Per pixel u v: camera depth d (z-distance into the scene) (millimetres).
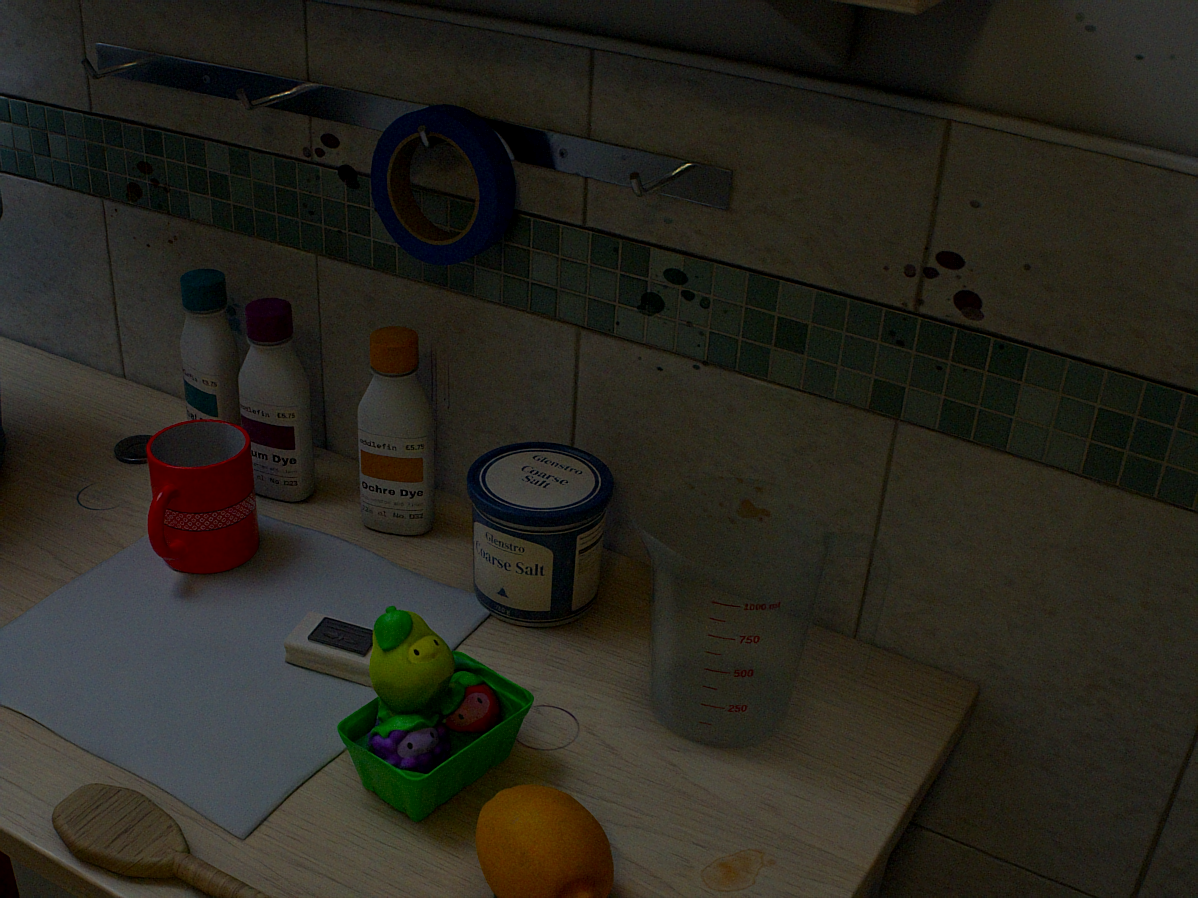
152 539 1106
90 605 1124
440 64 1061
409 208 1100
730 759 991
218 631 1099
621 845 925
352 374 1266
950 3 850
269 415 1201
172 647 1083
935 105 876
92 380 1429
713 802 957
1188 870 1038
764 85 932
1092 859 1081
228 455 1176
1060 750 1052
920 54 876
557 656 1080
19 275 1455
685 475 1122
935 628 1063
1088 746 1037
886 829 937
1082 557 970
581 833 831
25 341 1502
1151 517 928
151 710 1025
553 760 988
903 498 1026
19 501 1248
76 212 1361
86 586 1144
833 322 990
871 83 902
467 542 1201
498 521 1063
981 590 1026
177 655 1075
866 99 898
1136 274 858
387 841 926
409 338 1120
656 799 959
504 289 1131
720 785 970
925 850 1169
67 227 1379
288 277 1252
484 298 1148
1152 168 822
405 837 929
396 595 1138
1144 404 894
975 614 1038
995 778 1097
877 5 707
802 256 978
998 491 982
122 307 1391
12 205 1409
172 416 1370
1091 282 876
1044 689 1035
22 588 1144
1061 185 857
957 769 1113
